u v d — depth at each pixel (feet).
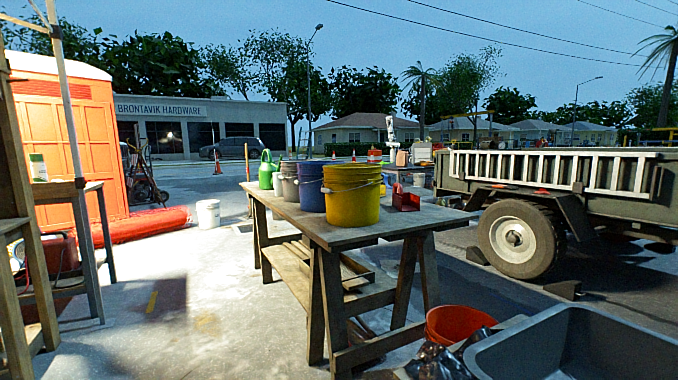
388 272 8.480
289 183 5.419
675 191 5.645
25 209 4.973
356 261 6.261
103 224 7.800
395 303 5.581
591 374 2.721
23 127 11.116
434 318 4.463
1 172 4.944
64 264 6.744
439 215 4.299
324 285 3.969
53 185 5.806
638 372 2.550
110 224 11.024
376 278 5.958
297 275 6.161
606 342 2.757
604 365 2.748
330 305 3.982
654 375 2.466
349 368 3.994
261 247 7.887
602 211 6.681
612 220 7.105
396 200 4.762
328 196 3.861
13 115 4.856
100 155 12.959
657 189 5.764
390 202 5.321
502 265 8.091
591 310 2.886
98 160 12.921
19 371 4.391
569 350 2.890
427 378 2.619
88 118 12.536
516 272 7.739
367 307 5.318
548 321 2.782
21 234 4.975
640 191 5.922
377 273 6.188
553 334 2.800
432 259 4.845
